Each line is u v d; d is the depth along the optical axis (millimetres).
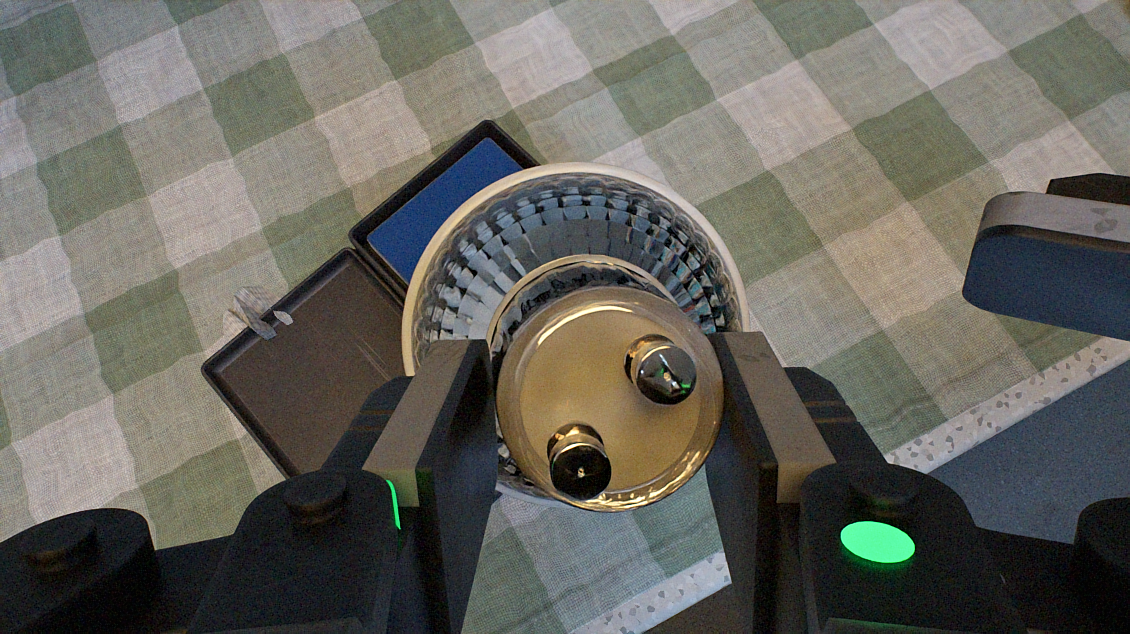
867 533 56
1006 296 109
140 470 281
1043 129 306
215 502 276
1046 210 96
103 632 57
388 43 338
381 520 61
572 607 258
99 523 63
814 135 311
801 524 61
